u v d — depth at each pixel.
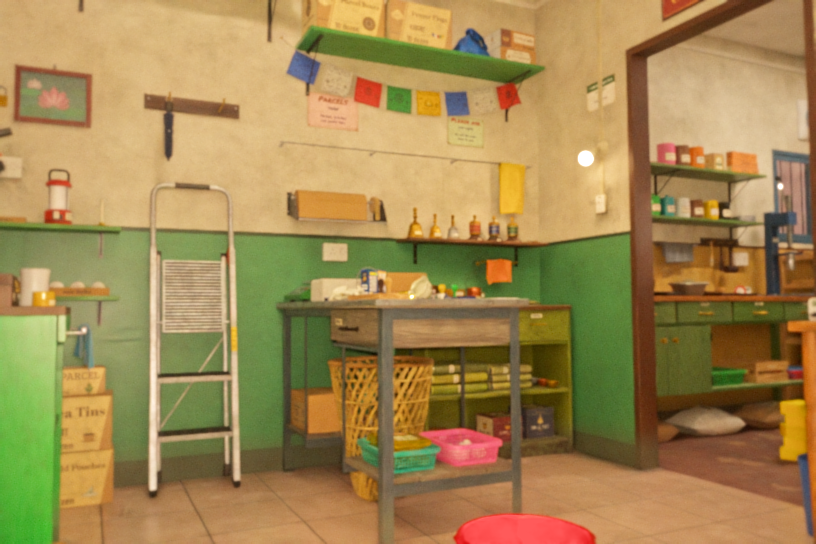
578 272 3.746
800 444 3.420
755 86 4.974
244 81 3.373
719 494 2.848
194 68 3.274
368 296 2.319
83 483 2.740
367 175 3.627
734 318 4.127
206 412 3.211
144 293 3.123
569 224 3.824
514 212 3.922
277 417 3.353
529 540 2.103
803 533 2.352
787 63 5.141
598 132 3.618
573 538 2.013
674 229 4.554
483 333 2.437
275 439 3.343
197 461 3.182
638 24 3.367
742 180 4.690
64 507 2.708
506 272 3.862
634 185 3.365
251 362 3.313
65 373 2.773
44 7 3.011
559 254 3.900
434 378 3.400
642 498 2.796
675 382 3.892
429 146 3.796
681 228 4.582
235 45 3.364
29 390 1.750
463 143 3.888
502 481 2.399
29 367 1.753
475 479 2.354
